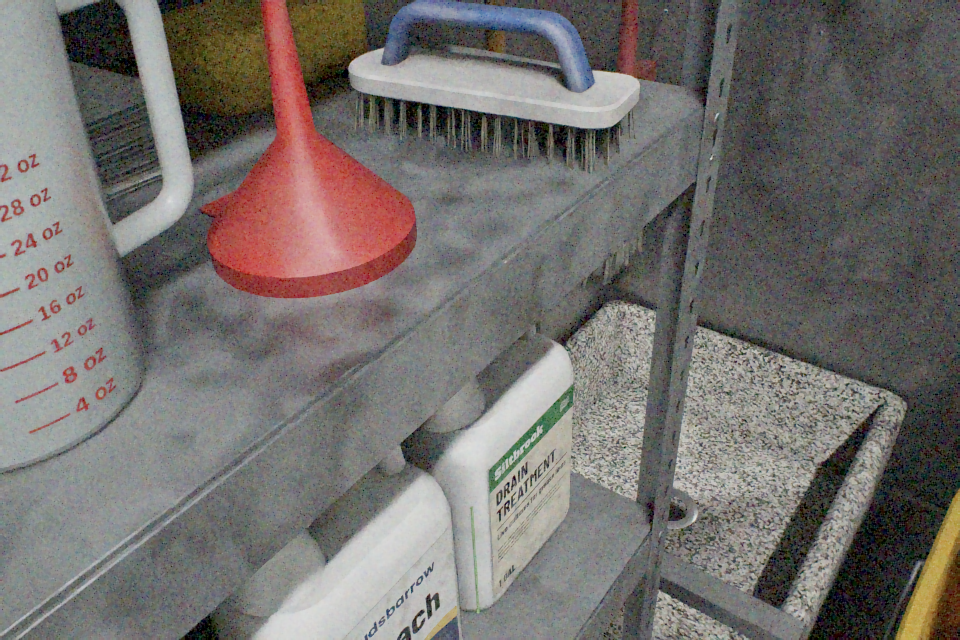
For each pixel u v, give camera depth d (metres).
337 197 0.397
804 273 1.470
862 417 1.495
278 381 0.342
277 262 0.388
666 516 0.855
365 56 0.568
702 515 1.517
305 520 0.348
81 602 0.264
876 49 1.219
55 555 0.272
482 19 0.497
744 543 1.461
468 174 0.500
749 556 1.437
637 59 1.462
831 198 1.372
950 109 1.199
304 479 0.339
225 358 0.357
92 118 0.465
